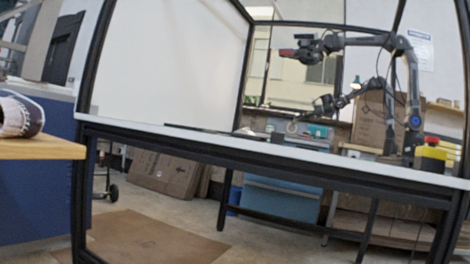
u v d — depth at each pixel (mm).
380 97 1778
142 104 1106
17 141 239
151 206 2269
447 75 1961
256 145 531
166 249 1470
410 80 748
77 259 804
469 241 1357
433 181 380
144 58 1058
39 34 2104
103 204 2010
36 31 2056
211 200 2901
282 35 2723
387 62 2249
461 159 374
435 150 446
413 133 737
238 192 2383
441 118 2006
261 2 2824
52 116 993
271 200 2226
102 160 3491
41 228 979
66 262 1006
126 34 935
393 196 423
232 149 563
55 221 1060
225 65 1715
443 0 1898
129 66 992
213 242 1718
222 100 1761
